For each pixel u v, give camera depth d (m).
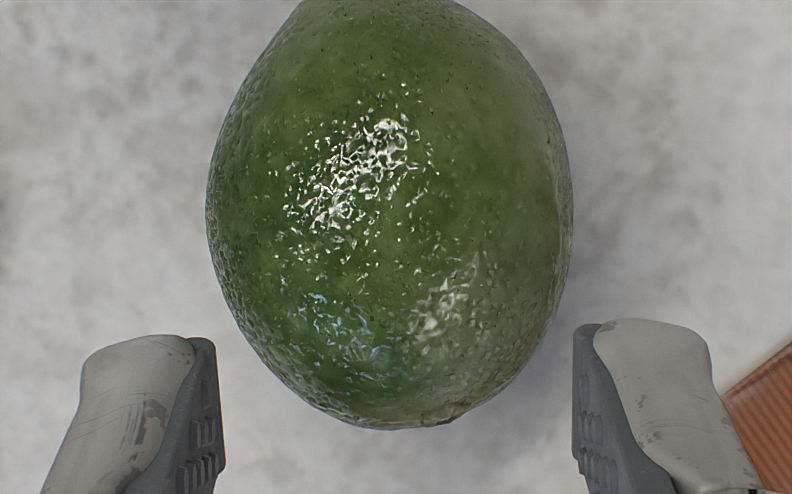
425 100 0.188
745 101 0.232
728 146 0.233
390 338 0.189
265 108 0.193
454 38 0.195
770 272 0.234
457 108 0.189
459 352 0.192
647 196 0.234
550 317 0.202
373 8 0.198
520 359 0.201
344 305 0.188
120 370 0.148
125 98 0.237
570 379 0.238
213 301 0.240
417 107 0.187
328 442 0.241
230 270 0.198
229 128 0.200
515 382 0.238
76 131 0.238
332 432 0.241
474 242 0.188
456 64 0.192
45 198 0.240
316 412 0.241
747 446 0.233
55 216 0.240
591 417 0.147
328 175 0.186
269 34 0.235
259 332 0.199
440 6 0.201
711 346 0.236
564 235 0.200
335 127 0.187
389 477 0.241
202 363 0.152
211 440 0.152
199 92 0.236
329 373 0.194
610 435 0.138
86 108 0.238
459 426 0.240
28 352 0.242
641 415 0.137
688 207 0.234
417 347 0.190
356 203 0.185
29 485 0.245
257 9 0.235
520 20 0.232
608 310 0.236
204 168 0.238
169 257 0.239
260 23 0.235
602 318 0.236
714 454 0.131
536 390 0.238
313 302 0.189
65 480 0.131
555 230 0.196
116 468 0.131
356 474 0.241
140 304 0.241
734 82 0.231
